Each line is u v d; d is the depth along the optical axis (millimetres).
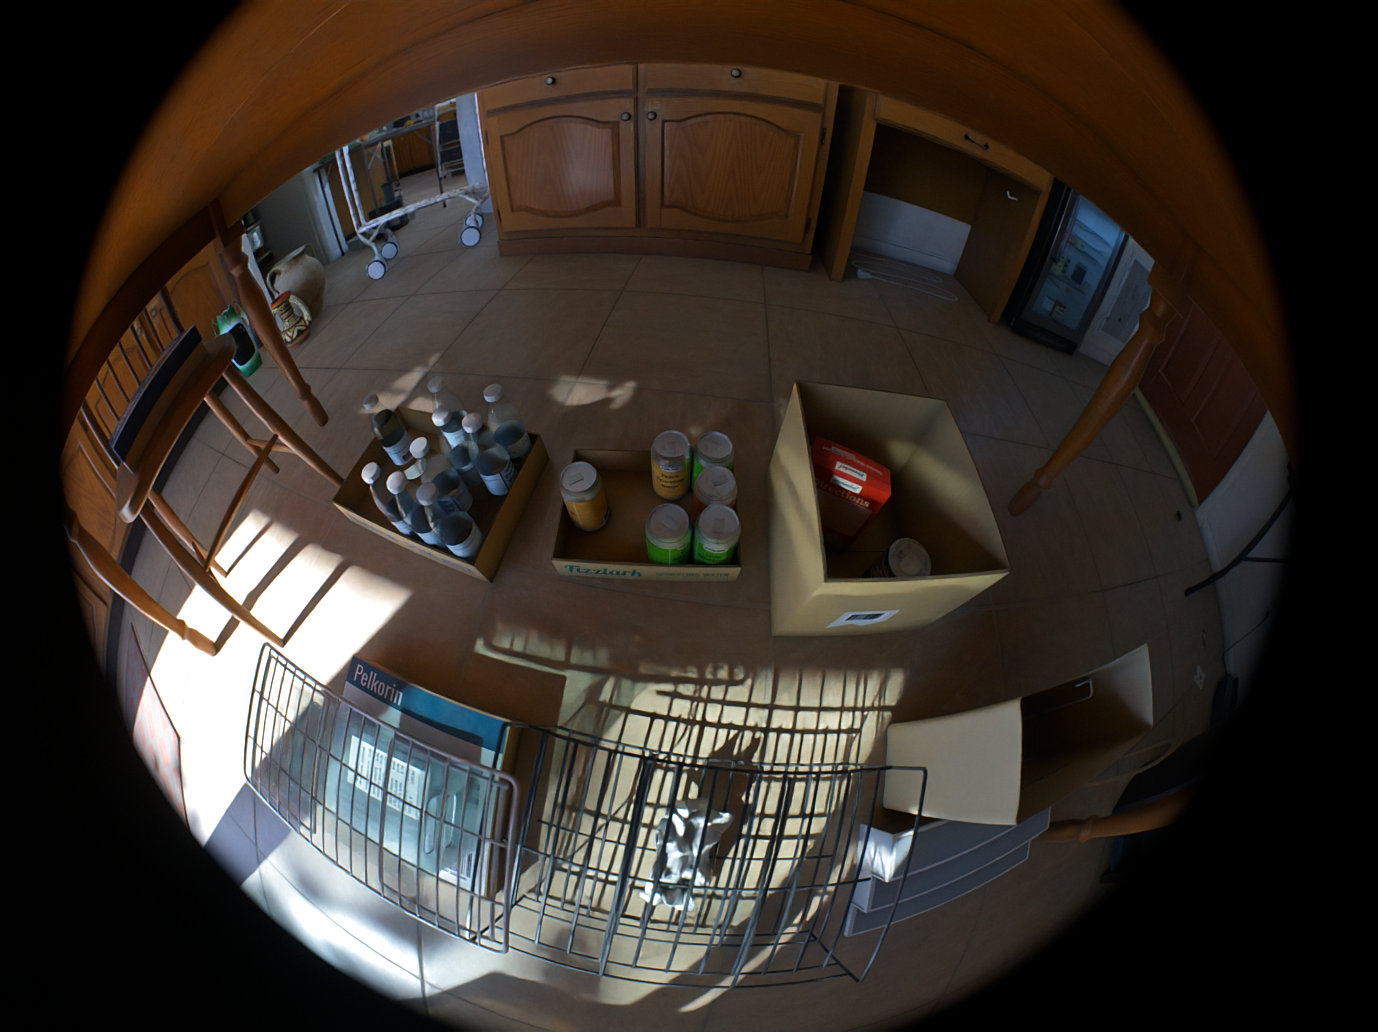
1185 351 642
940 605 421
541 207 1244
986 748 220
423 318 1116
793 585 453
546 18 195
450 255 1501
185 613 319
